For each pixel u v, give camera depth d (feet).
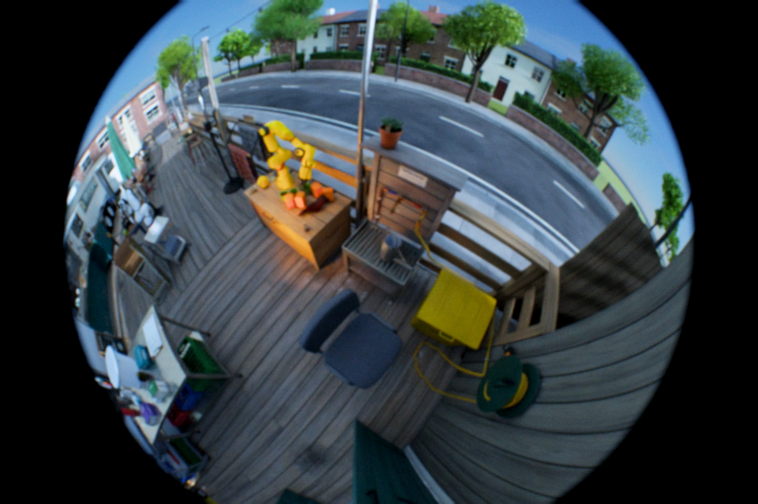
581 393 0.944
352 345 4.040
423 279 6.841
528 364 2.359
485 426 2.167
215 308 5.181
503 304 5.334
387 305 6.195
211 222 7.158
